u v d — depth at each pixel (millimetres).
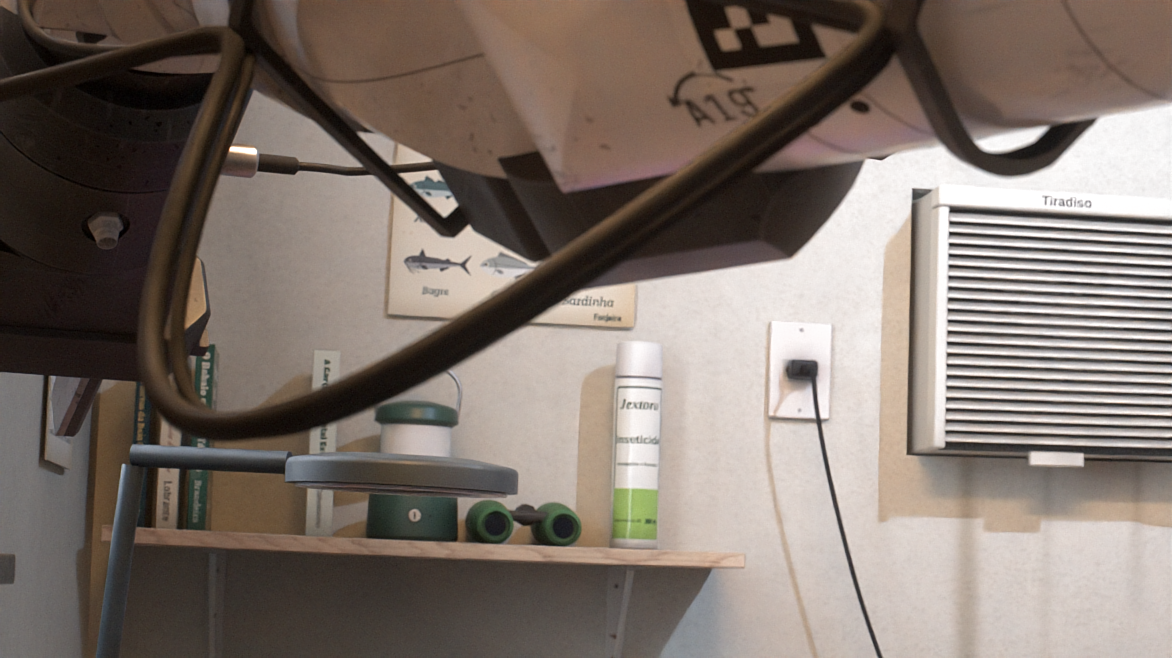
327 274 2826
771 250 455
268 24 506
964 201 2957
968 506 3008
